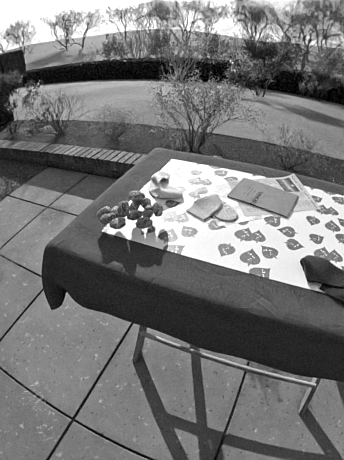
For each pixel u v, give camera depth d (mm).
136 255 684
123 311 749
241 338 609
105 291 723
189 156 1119
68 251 690
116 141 3152
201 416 958
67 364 1123
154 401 1011
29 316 1315
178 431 908
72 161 2523
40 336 1227
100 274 660
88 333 1261
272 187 926
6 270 1566
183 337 715
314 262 631
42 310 1351
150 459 816
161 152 1150
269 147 3010
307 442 825
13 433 823
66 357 1150
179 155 1129
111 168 2389
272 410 958
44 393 997
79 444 837
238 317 554
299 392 1008
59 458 776
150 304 663
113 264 654
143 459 811
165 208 838
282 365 629
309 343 523
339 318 521
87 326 1292
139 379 1089
